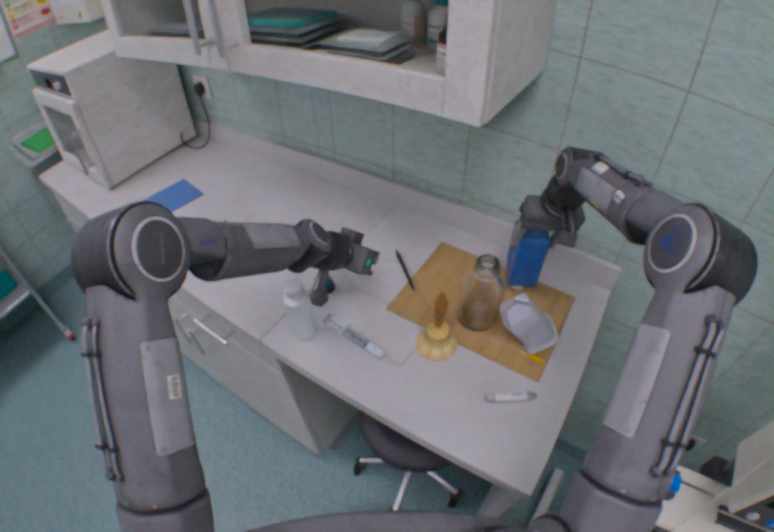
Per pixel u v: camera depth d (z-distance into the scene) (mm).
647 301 901
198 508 331
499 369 798
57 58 1108
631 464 316
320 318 892
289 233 566
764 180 587
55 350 1842
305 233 606
